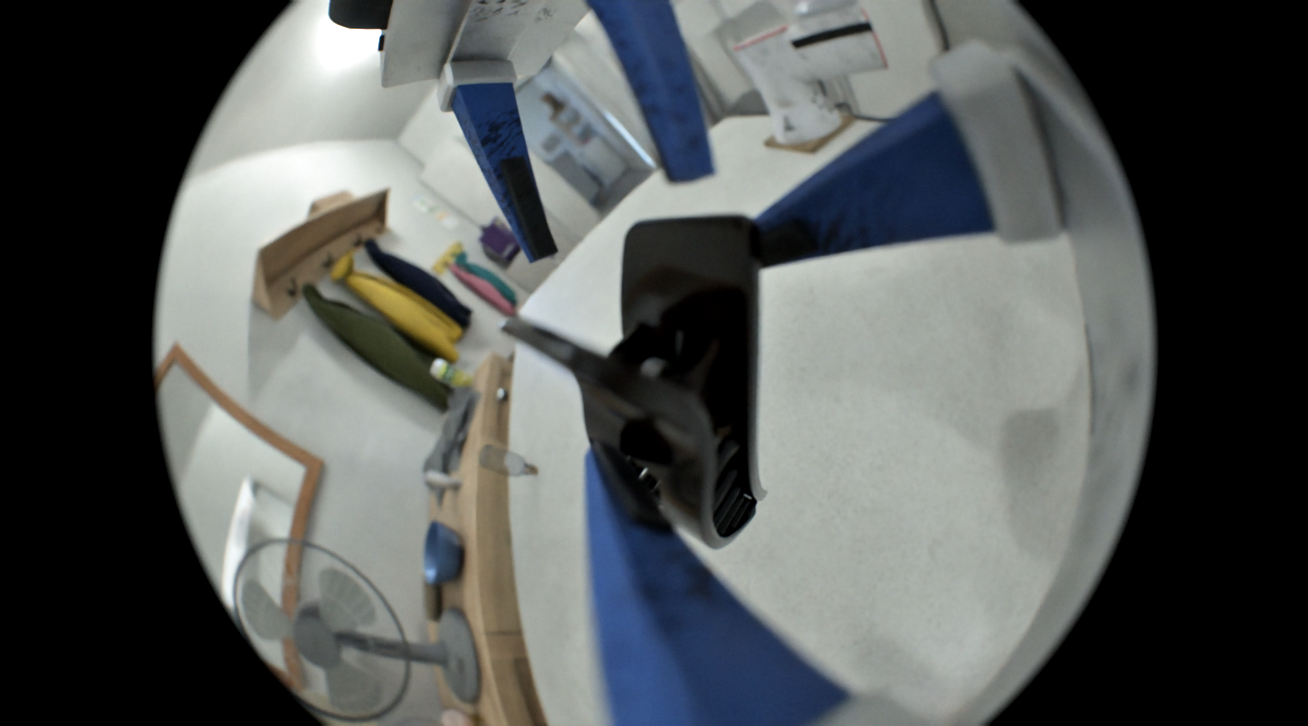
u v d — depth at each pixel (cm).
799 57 27.7
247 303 30.7
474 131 5.7
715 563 21.7
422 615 39.2
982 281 16.2
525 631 27.9
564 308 71.1
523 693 22.0
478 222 241.4
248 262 31.6
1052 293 9.5
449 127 211.3
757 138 56.4
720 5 52.3
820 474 20.6
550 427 48.8
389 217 131.9
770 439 25.0
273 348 39.6
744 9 57.4
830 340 25.7
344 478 47.1
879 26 51.2
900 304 22.0
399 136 187.5
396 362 79.5
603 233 82.4
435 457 69.5
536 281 240.0
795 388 25.9
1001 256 14.8
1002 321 13.8
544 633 26.3
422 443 80.4
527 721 16.9
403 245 132.7
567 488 38.4
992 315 14.7
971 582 7.7
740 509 9.2
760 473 24.0
